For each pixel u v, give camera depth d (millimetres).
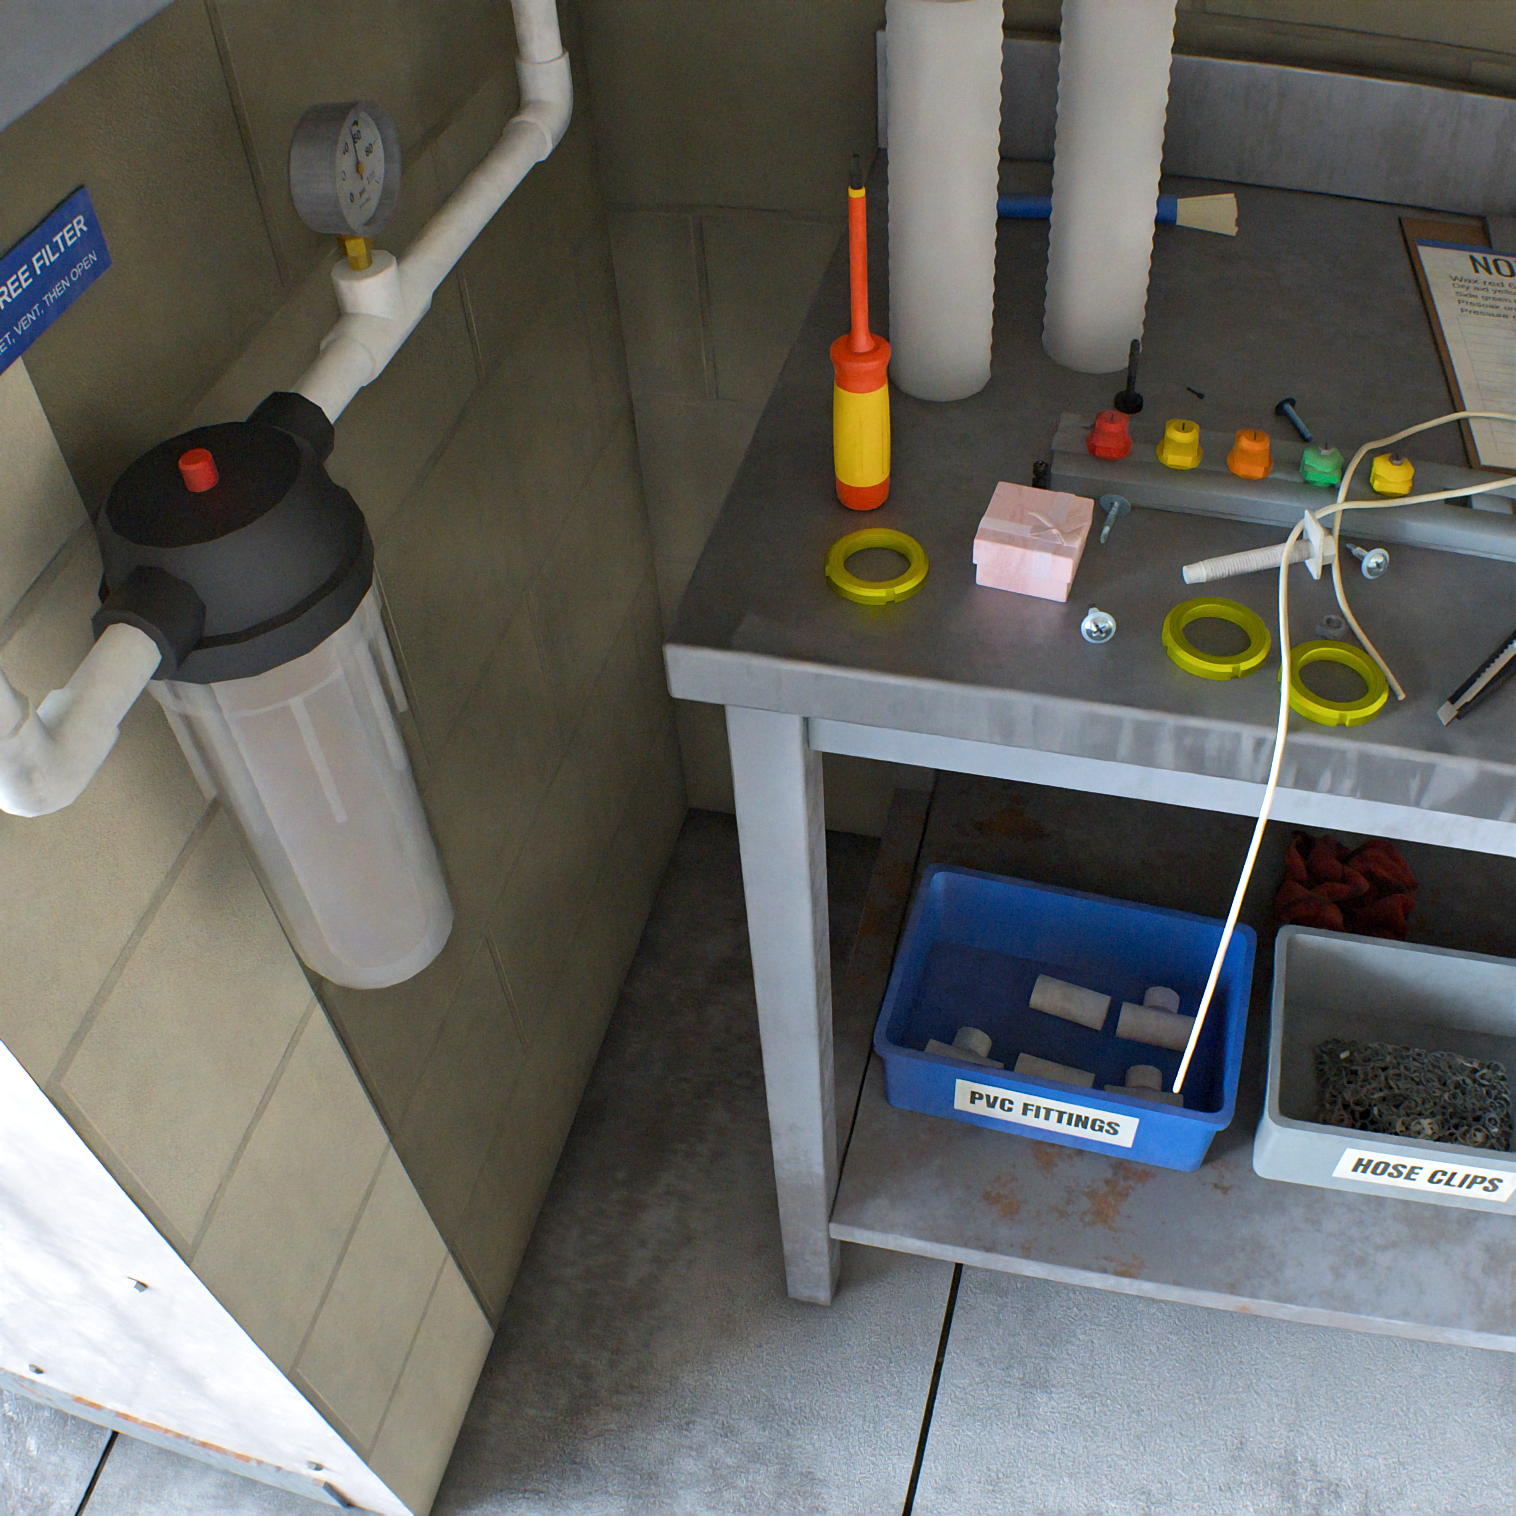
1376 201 1063
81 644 701
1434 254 999
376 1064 1104
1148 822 1574
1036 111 1086
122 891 764
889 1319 1438
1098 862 1544
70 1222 872
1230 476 817
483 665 1194
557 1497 1337
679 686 796
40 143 604
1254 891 1505
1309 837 1535
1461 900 1478
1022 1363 1397
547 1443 1373
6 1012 681
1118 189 824
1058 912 1403
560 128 912
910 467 864
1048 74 1061
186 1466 1365
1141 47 760
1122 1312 1423
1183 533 812
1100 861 1544
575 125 1190
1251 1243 1255
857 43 1120
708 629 783
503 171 858
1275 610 768
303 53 790
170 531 617
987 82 761
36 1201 860
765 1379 1405
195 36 693
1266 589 779
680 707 1758
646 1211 1532
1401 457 791
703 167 1237
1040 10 1062
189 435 664
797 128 1189
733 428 1439
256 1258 956
